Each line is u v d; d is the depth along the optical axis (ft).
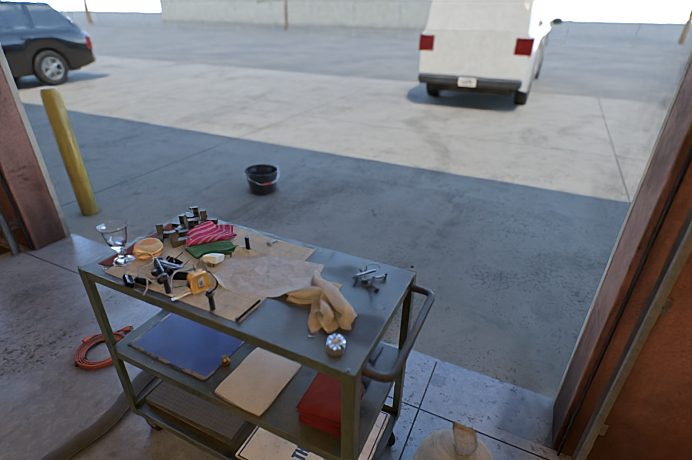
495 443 5.857
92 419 6.127
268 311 3.942
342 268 4.602
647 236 4.048
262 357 4.995
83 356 7.133
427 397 6.535
